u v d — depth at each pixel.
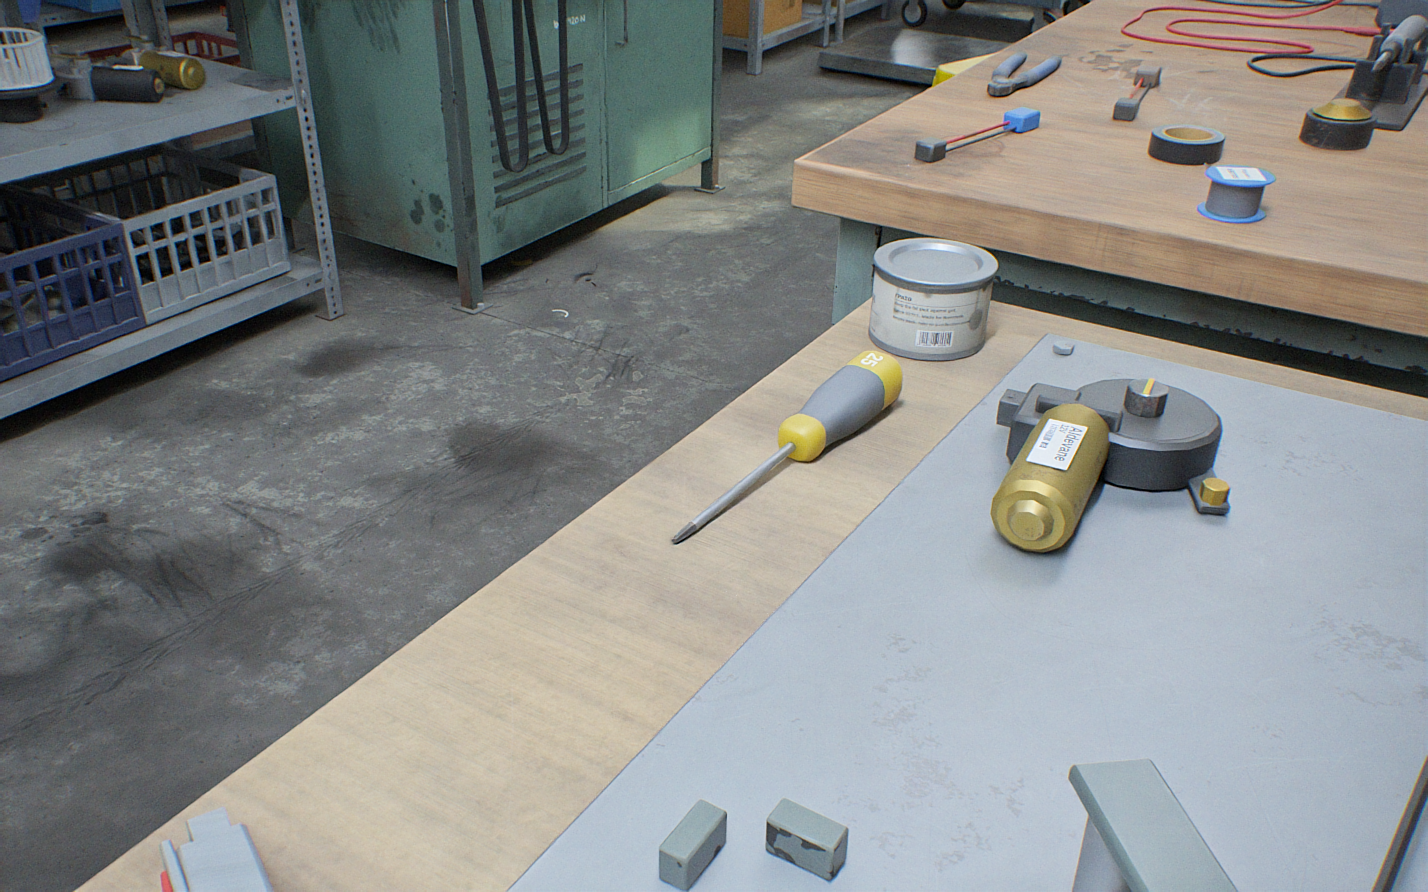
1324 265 0.939
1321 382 0.861
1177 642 0.601
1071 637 0.601
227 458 2.440
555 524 2.268
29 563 2.141
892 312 0.875
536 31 2.969
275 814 0.514
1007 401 0.753
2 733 1.802
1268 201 1.047
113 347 2.558
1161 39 1.520
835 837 0.471
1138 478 0.710
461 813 0.515
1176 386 0.826
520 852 0.499
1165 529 0.683
